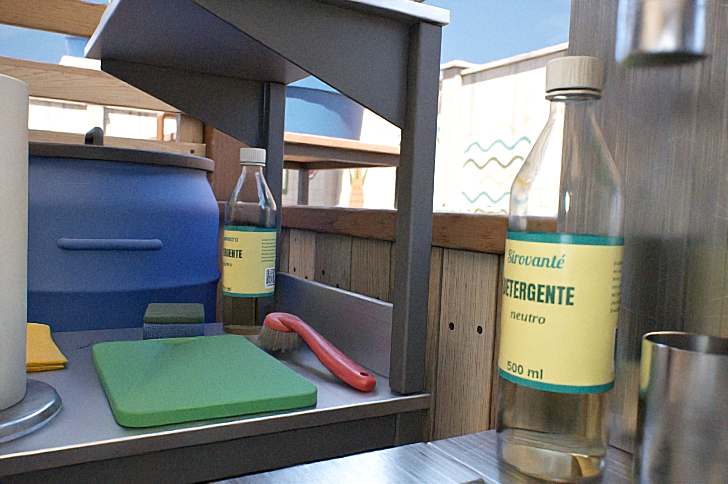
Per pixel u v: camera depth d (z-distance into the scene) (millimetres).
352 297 638
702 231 330
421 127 518
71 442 399
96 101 1194
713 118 326
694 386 260
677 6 123
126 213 793
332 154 2635
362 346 620
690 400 261
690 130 337
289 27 466
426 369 648
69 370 562
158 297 831
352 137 2823
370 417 510
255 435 459
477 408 580
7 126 407
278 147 808
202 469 446
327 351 585
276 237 817
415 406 533
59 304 769
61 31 1155
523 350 327
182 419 441
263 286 730
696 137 334
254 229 718
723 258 321
